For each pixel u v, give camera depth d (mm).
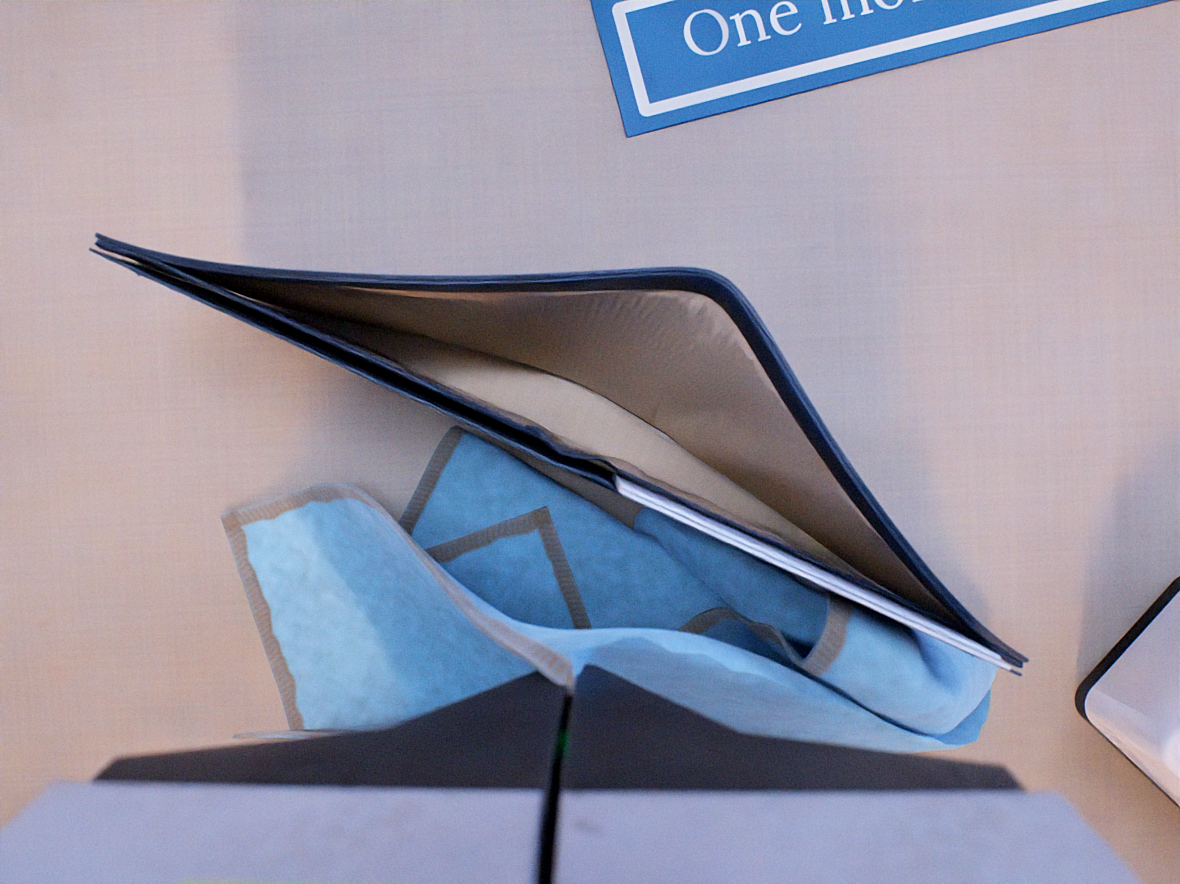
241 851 56
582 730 84
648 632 129
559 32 231
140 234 232
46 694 234
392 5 231
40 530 234
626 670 144
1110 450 233
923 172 232
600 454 233
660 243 232
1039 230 232
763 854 56
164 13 231
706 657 135
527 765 71
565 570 224
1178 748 194
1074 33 231
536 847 59
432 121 232
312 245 232
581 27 231
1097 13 230
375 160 232
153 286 233
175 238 232
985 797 62
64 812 60
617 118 232
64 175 232
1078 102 232
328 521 226
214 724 235
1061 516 234
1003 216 232
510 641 119
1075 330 233
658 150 232
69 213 232
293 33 231
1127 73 232
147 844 56
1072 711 235
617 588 224
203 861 55
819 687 158
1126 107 232
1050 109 232
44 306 233
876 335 233
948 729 189
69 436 233
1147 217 232
